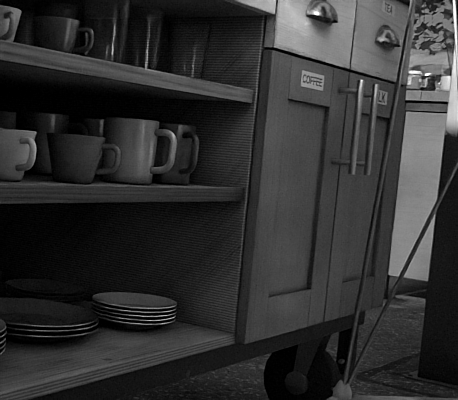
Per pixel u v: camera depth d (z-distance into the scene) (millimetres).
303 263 1593
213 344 1389
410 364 2529
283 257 1525
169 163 1291
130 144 1285
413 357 2620
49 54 1018
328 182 1620
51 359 1177
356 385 2243
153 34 1525
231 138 1435
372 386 2246
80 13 1546
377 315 3289
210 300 1463
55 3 1453
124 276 1568
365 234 1817
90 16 1574
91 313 1348
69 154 1175
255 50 1408
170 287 1510
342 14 1585
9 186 990
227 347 1448
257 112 1411
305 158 1550
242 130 1423
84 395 1153
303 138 1535
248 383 2175
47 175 1365
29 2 1466
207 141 1463
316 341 1854
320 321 1664
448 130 2314
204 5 1347
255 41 1407
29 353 1199
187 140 1395
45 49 1012
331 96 1588
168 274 1512
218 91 1325
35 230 1694
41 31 1114
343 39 1601
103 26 1590
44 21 1108
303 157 1543
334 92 1596
